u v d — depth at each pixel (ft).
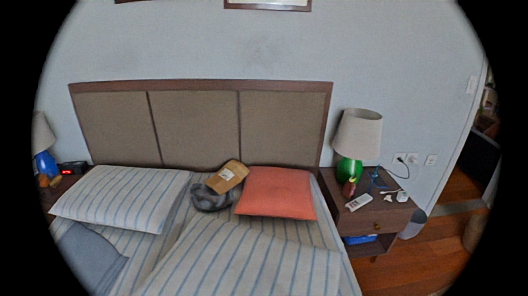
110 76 3.240
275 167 3.698
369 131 3.087
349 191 3.350
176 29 2.998
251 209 2.894
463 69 3.442
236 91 3.338
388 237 3.883
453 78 3.524
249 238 2.319
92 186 2.888
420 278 3.743
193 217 2.735
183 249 2.152
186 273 1.882
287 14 2.990
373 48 3.258
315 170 4.193
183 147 3.748
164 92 3.274
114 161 3.816
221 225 2.512
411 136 4.066
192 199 3.317
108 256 2.257
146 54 3.131
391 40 3.203
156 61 3.193
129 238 2.556
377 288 3.659
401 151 4.222
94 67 3.147
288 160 3.988
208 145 3.754
